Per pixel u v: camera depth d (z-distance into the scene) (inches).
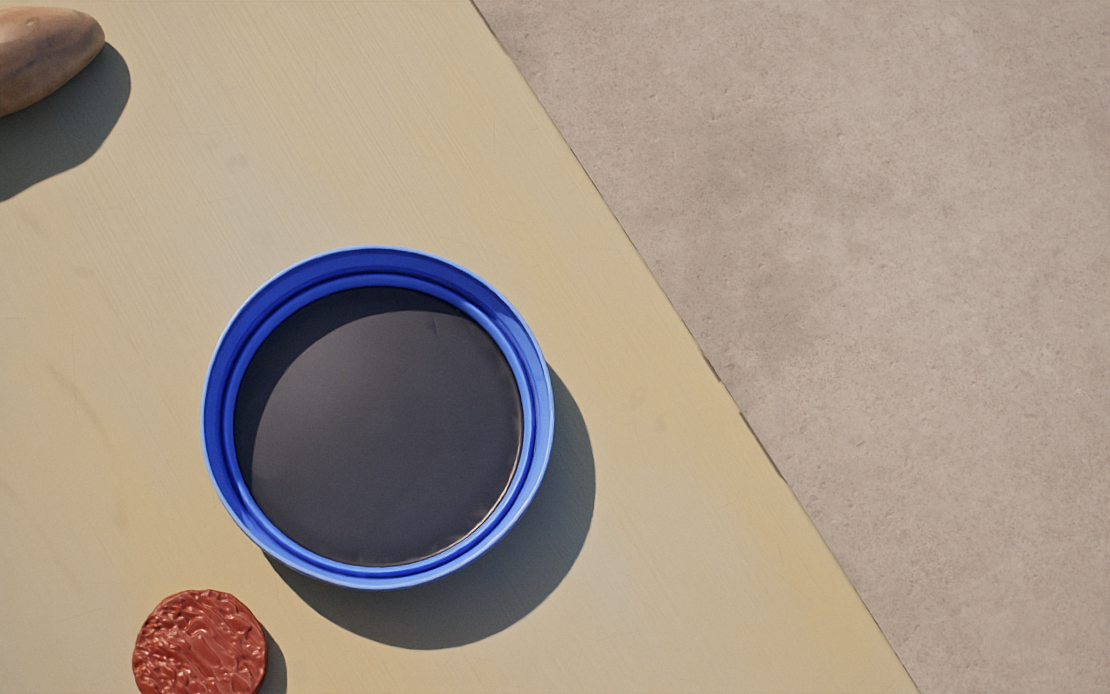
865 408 68.35
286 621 35.50
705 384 37.34
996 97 72.11
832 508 67.26
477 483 36.34
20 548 35.47
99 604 35.30
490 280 37.59
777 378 68.40
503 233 37.87
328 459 36.18
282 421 36.35
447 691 35.37
